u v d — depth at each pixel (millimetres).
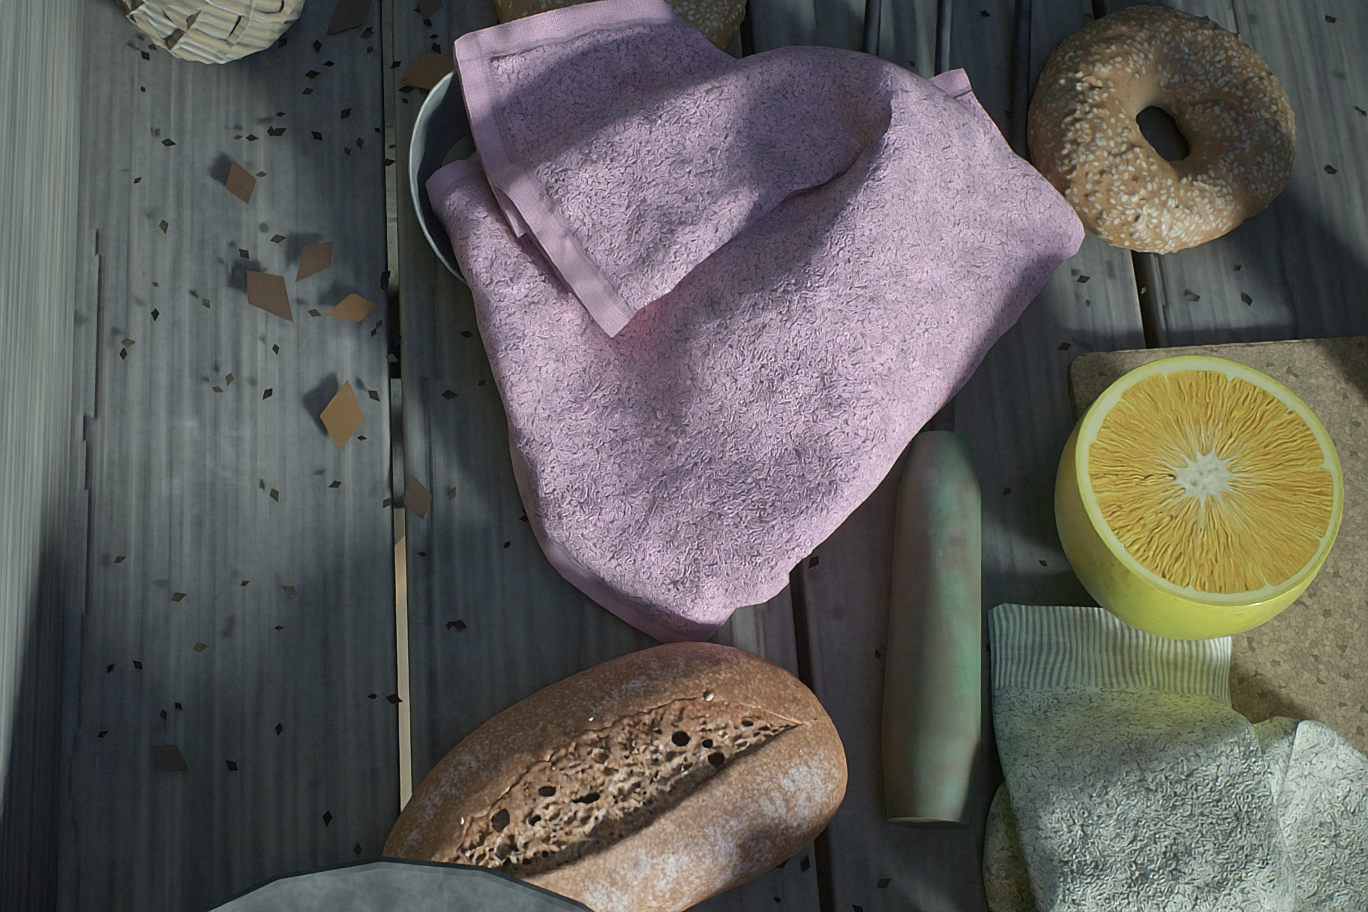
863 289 584
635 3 642
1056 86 658
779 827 564
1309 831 590
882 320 587
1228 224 653
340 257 658
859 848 597
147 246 658
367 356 647
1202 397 588
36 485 575
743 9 675
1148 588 566
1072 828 563
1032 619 614
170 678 610
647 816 558
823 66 620
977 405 645
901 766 582
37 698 567
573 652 614
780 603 621
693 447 597
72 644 613
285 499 630
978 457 639
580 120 634
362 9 686
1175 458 580
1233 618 569
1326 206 672
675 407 602
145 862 592
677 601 596
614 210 606
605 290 605
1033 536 631
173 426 637
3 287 540
